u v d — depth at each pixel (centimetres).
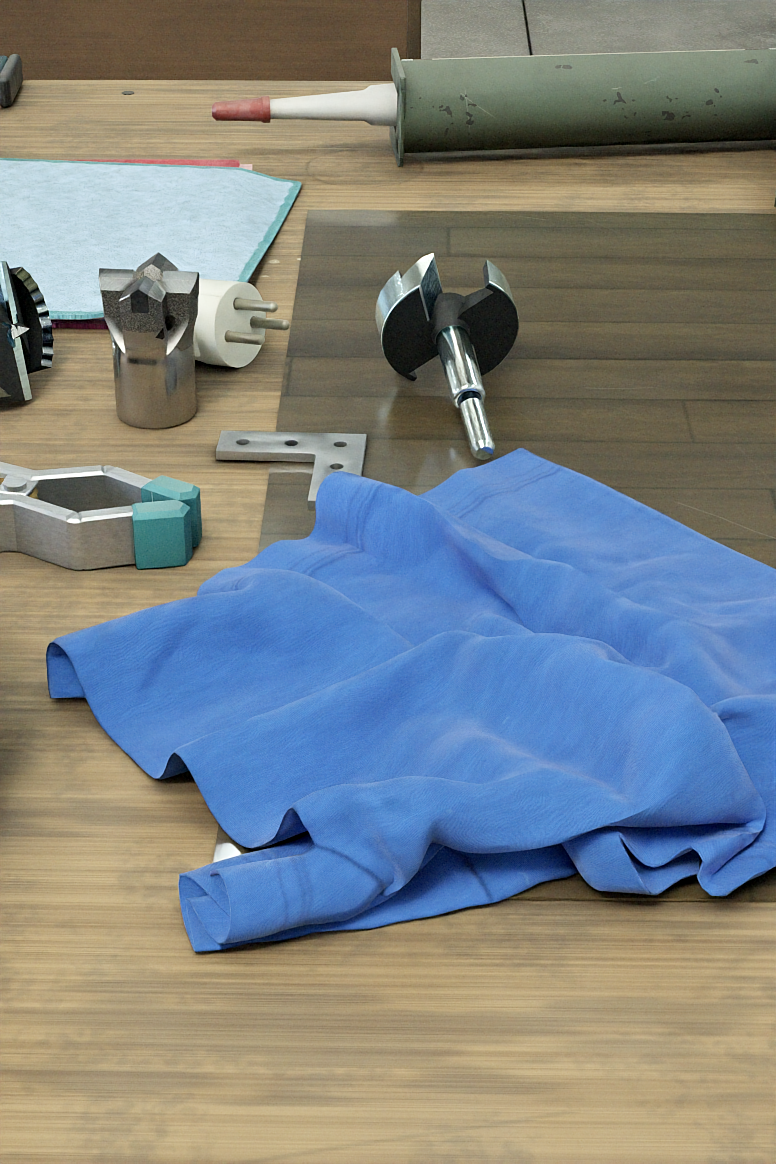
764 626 69.9
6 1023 56.4
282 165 117.6
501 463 84.6
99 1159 52.1
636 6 492.6
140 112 126.1
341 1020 56.6
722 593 74.9
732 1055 55.4
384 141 121.3
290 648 70.8
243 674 70.3
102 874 62.1
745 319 98.1
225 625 70.1
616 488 83.2
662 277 102.7
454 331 89.2
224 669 70.2
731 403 90.1
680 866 61.1
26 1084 54.4
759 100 116.9
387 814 58.8
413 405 89.9
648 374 92.7
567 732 63.5
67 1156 52.2
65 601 75.9
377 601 74.9
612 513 80.9
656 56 116.7
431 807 58.8
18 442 87.1
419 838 58.6
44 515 77.2
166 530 77.2
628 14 486.4
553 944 59.3
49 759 67.2
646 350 95.0
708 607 72.9
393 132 118.1
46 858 62.7
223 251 103.4
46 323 92.4
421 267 89.0
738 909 60.7
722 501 82.3
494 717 65.6
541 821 59.5
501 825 59.2
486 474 83.6
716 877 60.8
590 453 85.9
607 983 57.9
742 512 81.5
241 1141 52.7
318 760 65.3
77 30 267.8
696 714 60.8
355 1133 52.9
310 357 94.3
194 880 60.0
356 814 59.1
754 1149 52.4
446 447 86.4
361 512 77.2
